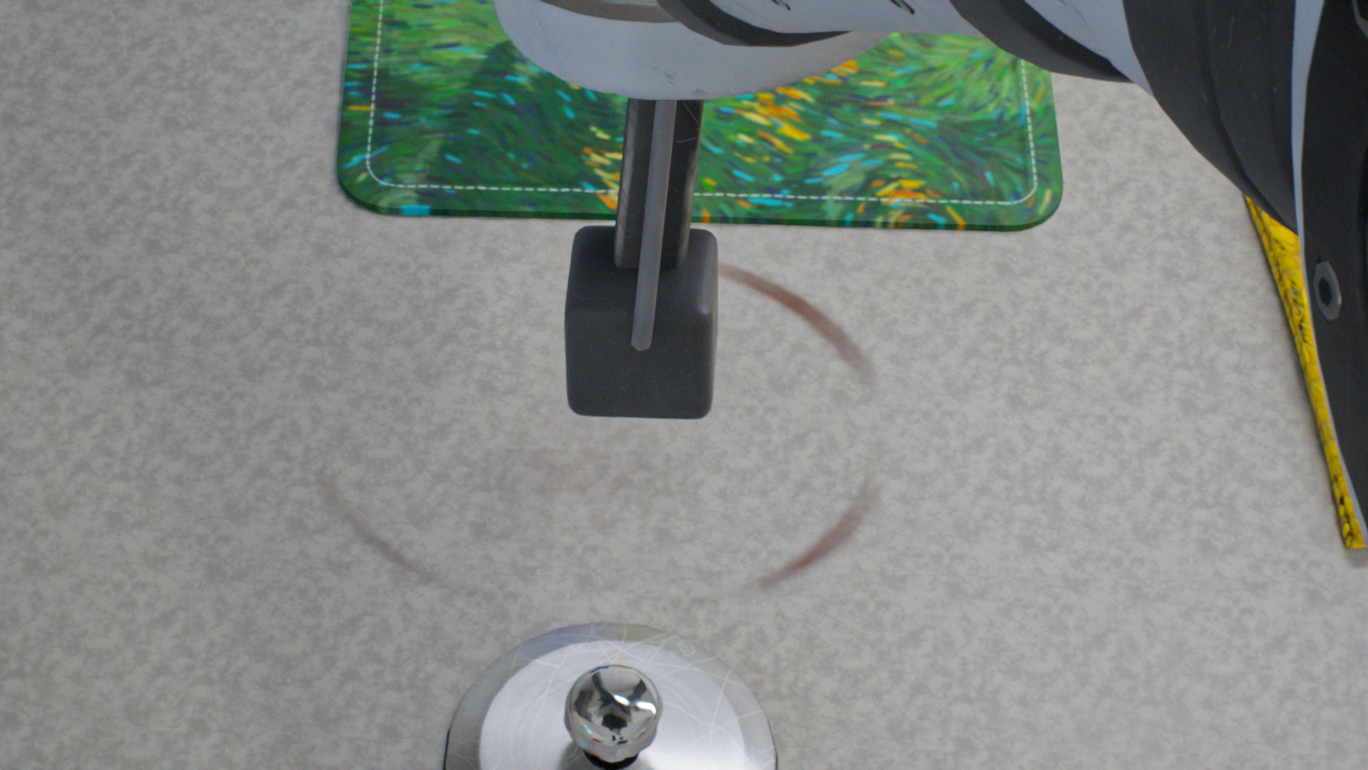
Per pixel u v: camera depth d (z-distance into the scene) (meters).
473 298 0.724
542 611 0.669
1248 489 0.699
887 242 0.741
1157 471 0.701
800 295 0.729
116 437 0.693
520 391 0.707
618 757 0.623
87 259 0.726
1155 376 0.719
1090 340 0.725
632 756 0.624
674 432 0.702
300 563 0.674
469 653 0.661
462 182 0.743
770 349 0.718
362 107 0.757
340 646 0.661
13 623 0.660
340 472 0.690
